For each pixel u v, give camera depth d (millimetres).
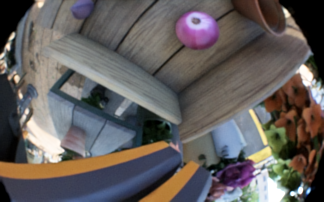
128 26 149
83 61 122
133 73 195
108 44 176
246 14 69
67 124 319
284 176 87
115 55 185
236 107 144
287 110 107
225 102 165
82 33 139
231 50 174
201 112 203
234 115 148
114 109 880
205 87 219
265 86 104
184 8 117
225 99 167
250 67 134
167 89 261
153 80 235
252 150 1066
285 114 111
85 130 349
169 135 610
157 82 244
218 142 263
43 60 665
